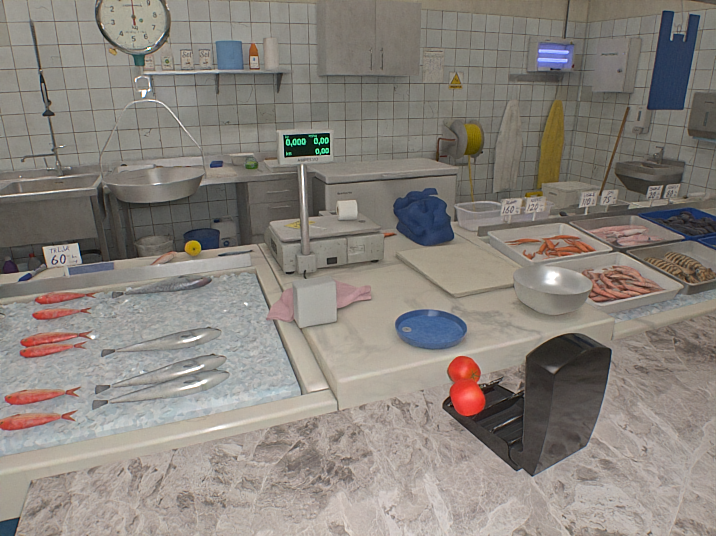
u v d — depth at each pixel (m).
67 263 1.363
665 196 2.159
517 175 4.880
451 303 1.295
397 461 0.777
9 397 0.952
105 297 1.378
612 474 0.739
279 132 1.299
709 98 3.448
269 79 3.727
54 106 3.270
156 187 1.349
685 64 2.069
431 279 1.437
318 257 1.501
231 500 0.701
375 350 1.070
